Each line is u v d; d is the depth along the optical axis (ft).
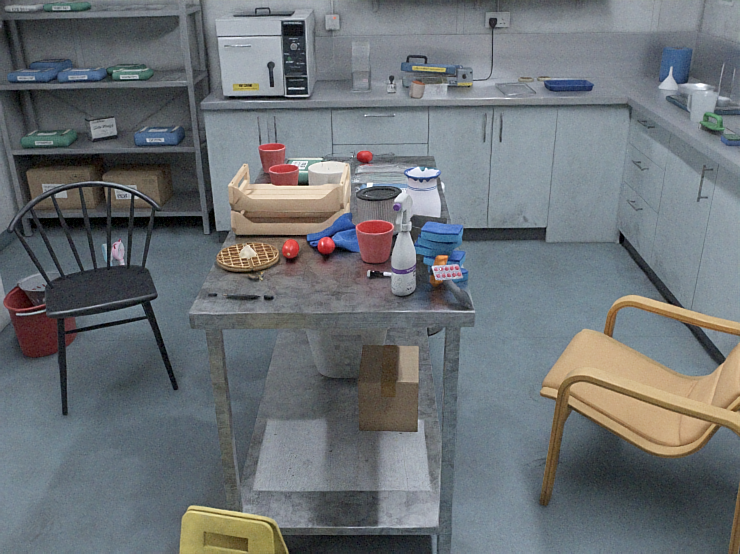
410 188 6.962
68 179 15.332
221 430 6.390
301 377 9.207
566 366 7.971
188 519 5.153
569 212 14.560
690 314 8.288
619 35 14.996
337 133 13.960
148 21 15.063
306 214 7.776
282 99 13.706
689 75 15.310
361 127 13.904
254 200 7.208
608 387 7.017
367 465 7.638
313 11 14.636
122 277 10.032
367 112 13.782
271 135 13.995
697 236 10.914
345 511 7.030
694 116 11.910
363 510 7.039
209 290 6.236
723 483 8.238
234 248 6.966
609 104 13.648
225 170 14.301
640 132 13.256
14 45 15.182
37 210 15.596
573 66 15.274
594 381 7.073
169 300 12.730
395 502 7.132
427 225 6.327
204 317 5.874
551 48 15.128
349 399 8.748
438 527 6.825
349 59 15.286
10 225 9.365
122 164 16.097
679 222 11.569
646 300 8.537
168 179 16.021
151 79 14.466
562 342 11.186
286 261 6.772
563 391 7.299
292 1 14.861
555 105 13.672
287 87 13.588
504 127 13.863
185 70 15.408
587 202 14.466
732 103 12.414
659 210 12.396
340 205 7.181
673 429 7.422
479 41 15.093
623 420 7.494
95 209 15.583
